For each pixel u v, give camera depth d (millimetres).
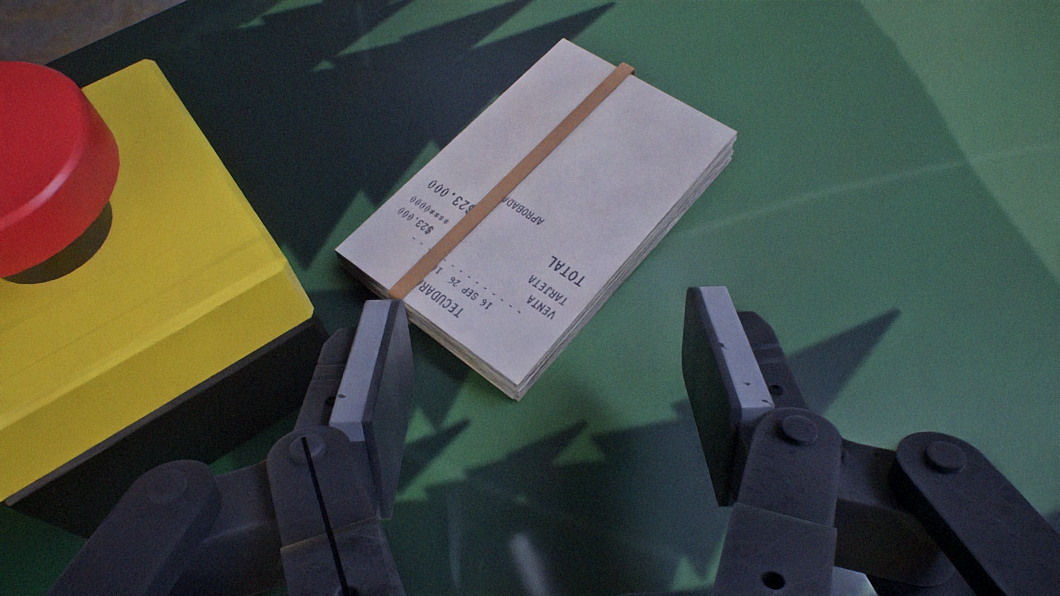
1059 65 236
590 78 222
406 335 154
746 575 88
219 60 248
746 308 199
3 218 121
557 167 207
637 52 244
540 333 183
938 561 110
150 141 161
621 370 191
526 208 201
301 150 229
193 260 146
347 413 122
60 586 96
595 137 212
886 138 224
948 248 205
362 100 238
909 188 215
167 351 143
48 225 127
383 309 146
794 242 208
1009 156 220
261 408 177
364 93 239
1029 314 195
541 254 194
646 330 196
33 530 176
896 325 195
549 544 171
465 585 168
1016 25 245
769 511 96
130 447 158
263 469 118
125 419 150
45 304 143
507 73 241
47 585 170
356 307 202
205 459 178
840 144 224
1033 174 216
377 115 235
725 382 125
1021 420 182
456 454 182
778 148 224
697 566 168
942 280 201
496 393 189
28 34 240
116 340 138
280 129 233
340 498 106
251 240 148
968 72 236
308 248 212
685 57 242
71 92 134
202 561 110
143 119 164
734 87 236
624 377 190
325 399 131
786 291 201
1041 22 245
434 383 191
